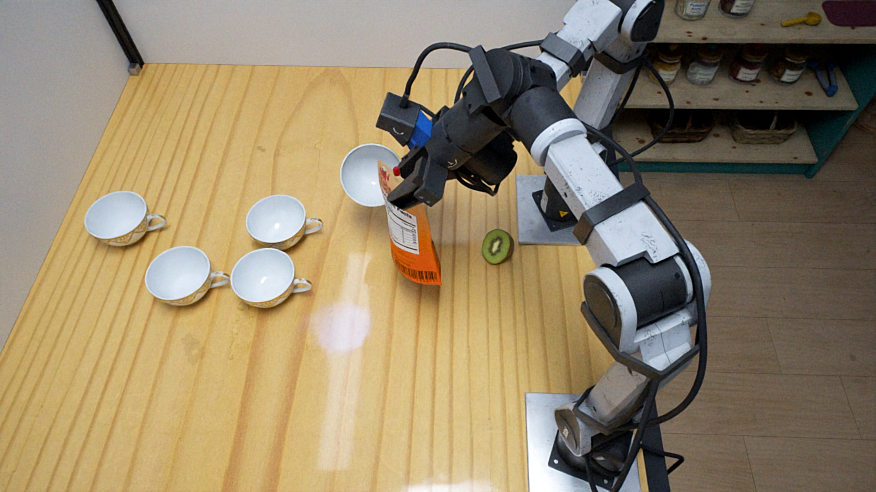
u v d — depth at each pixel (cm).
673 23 184.8
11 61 98.6
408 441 89.4
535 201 111.8
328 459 88.1
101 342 98.6
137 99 129.1
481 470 87.1
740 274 208.4
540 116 59.7
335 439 89.7
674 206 224.5
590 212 54.6
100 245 108.9
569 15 76.8
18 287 101.1
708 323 198.4
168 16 125.2
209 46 131.0
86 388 94.4
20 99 100.7
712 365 190.5
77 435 90.4
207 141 122.4
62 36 110.8
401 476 86.7
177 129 124.3
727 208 223.8
